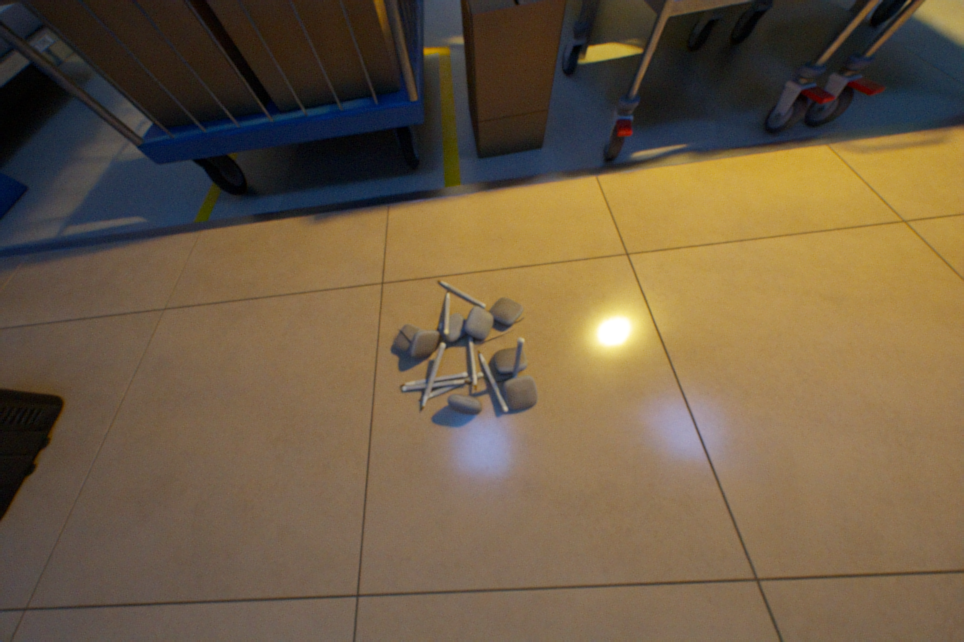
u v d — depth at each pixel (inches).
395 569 15.00
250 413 19.63
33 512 18.32
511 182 26.61
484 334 19.35
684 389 17.27
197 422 19.77
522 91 23.37
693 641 12.71
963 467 14.28
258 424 19.23
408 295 22.45
